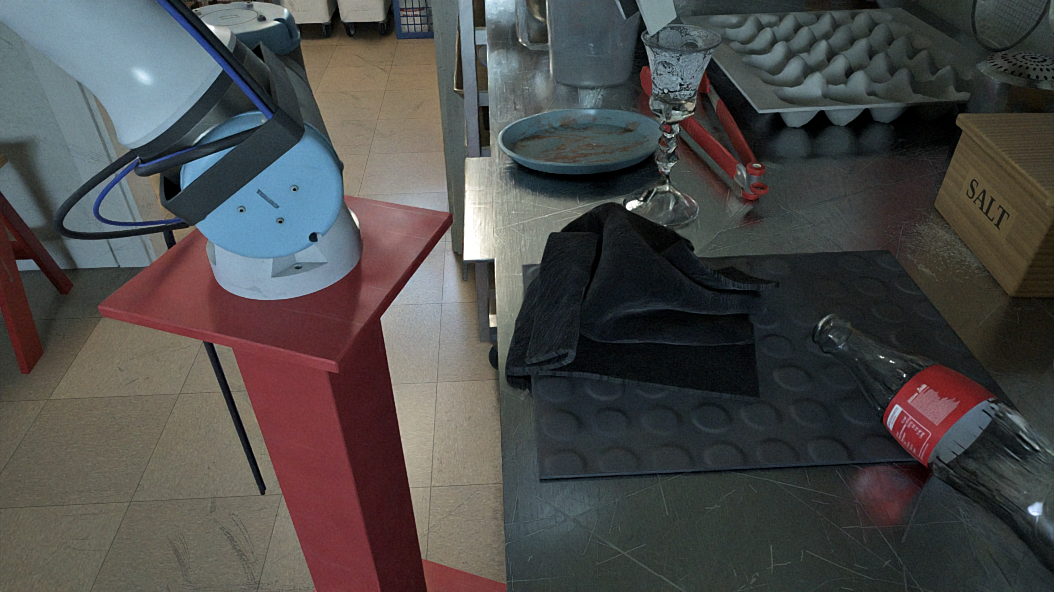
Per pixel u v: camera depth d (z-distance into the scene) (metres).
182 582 1.322
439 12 1.721
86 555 1.368
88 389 1.720
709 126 0.751
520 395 0.447
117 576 1.333
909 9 1.060
